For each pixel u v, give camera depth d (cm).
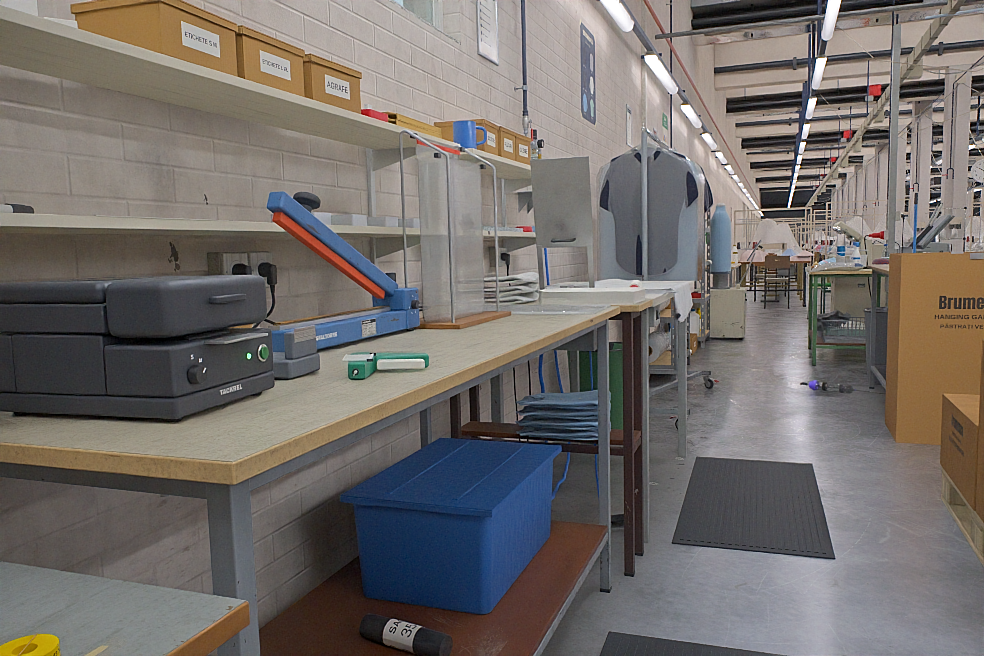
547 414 257.4
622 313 245.5
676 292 302.4
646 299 263.9
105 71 130.9
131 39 130.3
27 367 90.6
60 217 109.8
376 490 192.9
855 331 659.8
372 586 192.6
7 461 79.8
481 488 192.3
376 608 188.4
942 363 400.6
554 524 242.2
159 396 85.9
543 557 216.7
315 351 120.2
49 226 108.2
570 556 216.9
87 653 56.2
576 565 210.6
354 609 188.1
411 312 178.4
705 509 314.7
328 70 176.5
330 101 177.4
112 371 87.2
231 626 62.3
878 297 748.1
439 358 133.1
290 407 93.9
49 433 83.2
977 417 274.6
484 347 146.4
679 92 836.1
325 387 107.3
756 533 286.5
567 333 178.9
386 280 172.1
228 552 74.8
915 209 660.4
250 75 150.5
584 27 499.0
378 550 190.3
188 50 134.6
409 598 189.4
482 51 329.3
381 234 206.4
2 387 92.0
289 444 77.7
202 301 89.9
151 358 85.5
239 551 75.3
